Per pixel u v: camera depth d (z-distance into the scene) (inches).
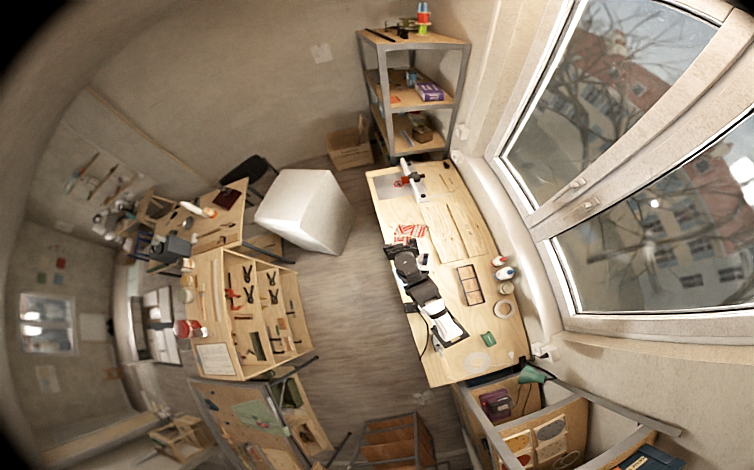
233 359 30.40
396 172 51.77
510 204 38.66
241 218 47.25
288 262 73.45
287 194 47.47
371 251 78.24
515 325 39.56
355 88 58.39
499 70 18.90
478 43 17.58
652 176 10.29
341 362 65.89
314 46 34.64
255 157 58.56
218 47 20.86
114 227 56.93
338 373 64.51
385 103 32.19
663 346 10.35
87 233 51.74
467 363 37.45
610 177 15.88
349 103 65.76
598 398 15.91
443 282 42.99
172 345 64.37
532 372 24.25
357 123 78.73
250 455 24.38
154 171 54.21
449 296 42.08
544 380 22.35
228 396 30.97
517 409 31.42
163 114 33.23
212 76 30.72
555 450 14.95
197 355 29.84
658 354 9.85
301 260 77.90
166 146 47.68
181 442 33.61
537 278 34.02
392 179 51.08
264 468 23.01
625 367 13.75
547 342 30.35
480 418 22.63
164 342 64.51
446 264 44.12
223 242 44.54
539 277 34.06
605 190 16.75
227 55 25.58
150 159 46.94
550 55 12.27
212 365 29.49
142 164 46.14
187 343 58.68
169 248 36.68
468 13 12.89
